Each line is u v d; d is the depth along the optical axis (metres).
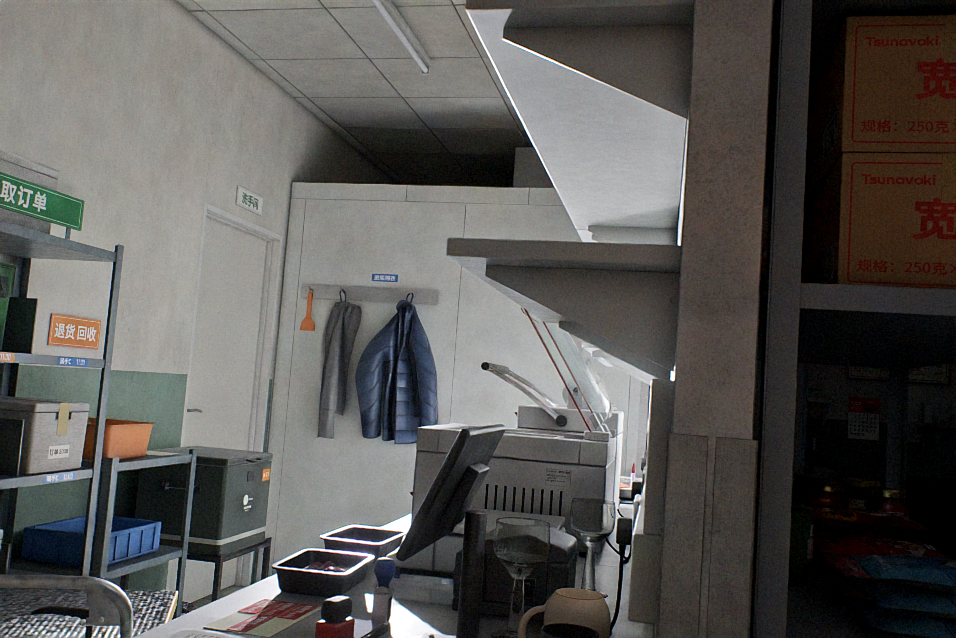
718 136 1.000
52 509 3.395
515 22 1.152
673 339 1.086
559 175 1.940
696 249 0.993
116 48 3.630
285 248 5.319
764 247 4.028
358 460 5.079
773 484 0.977
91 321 3.556
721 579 0.948
